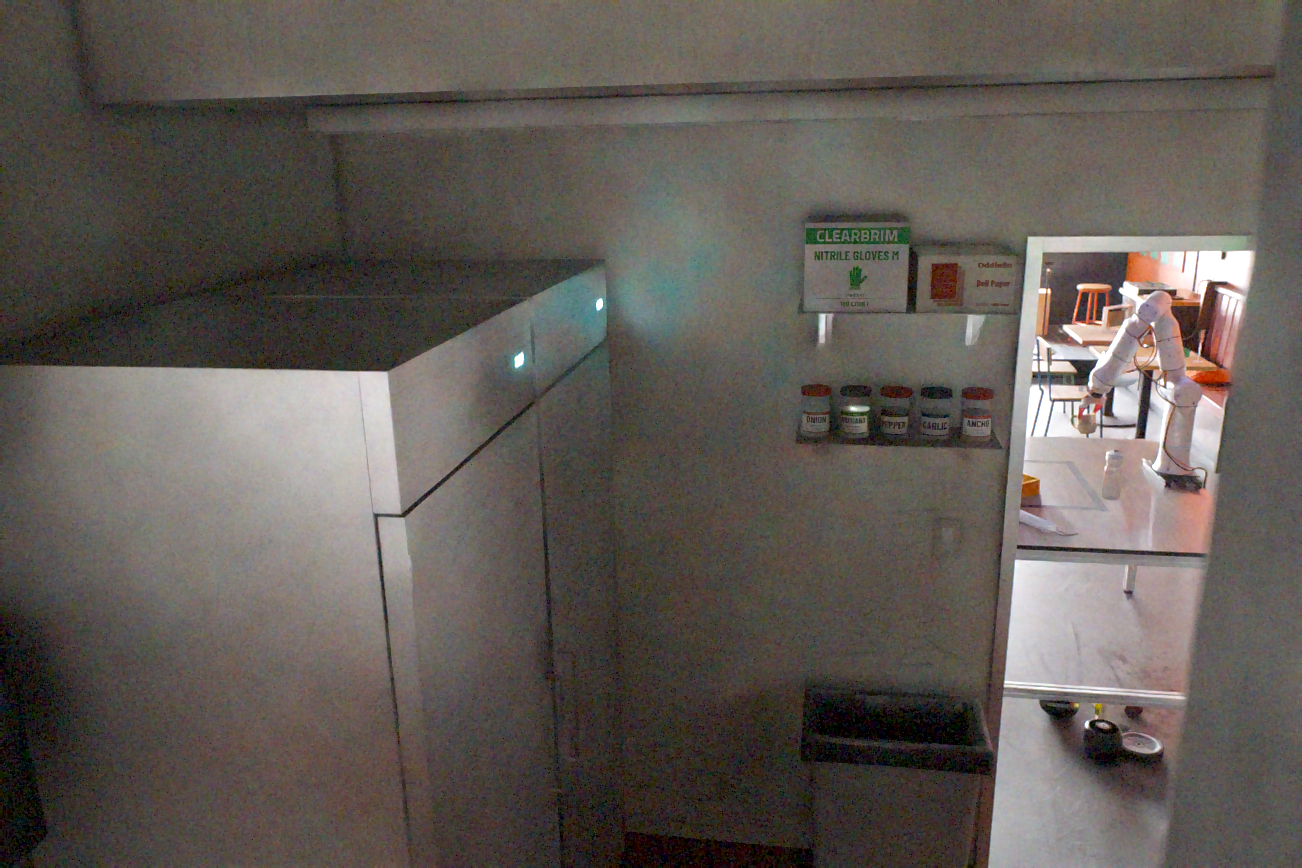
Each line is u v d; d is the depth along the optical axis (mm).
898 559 2943
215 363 1512
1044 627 5037
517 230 2864
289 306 2061
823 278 2494
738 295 2807
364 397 1451
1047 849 3470
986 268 2421
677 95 2083
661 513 3032
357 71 1832
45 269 1844
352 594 1549
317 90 1855
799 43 1690
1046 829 3570
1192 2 1575
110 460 1556
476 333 1790
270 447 1501
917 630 2995
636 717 3246
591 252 2845
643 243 2812
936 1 1637
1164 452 4561
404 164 2867
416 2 1780
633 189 2775
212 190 2332
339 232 2938
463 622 1756
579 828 2666
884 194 2665
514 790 2082
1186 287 9677
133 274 2076
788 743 3177
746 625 3087
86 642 1664
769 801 3248
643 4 1715
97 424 1542
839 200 2689
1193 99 1921
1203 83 1911
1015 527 2844
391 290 2263
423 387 1562
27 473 1590
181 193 2221
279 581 1565
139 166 2085
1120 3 1592
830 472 2904
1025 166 2586
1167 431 4510
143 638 1642
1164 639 4891
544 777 2308
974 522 2872
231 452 1515
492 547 1898
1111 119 2521
